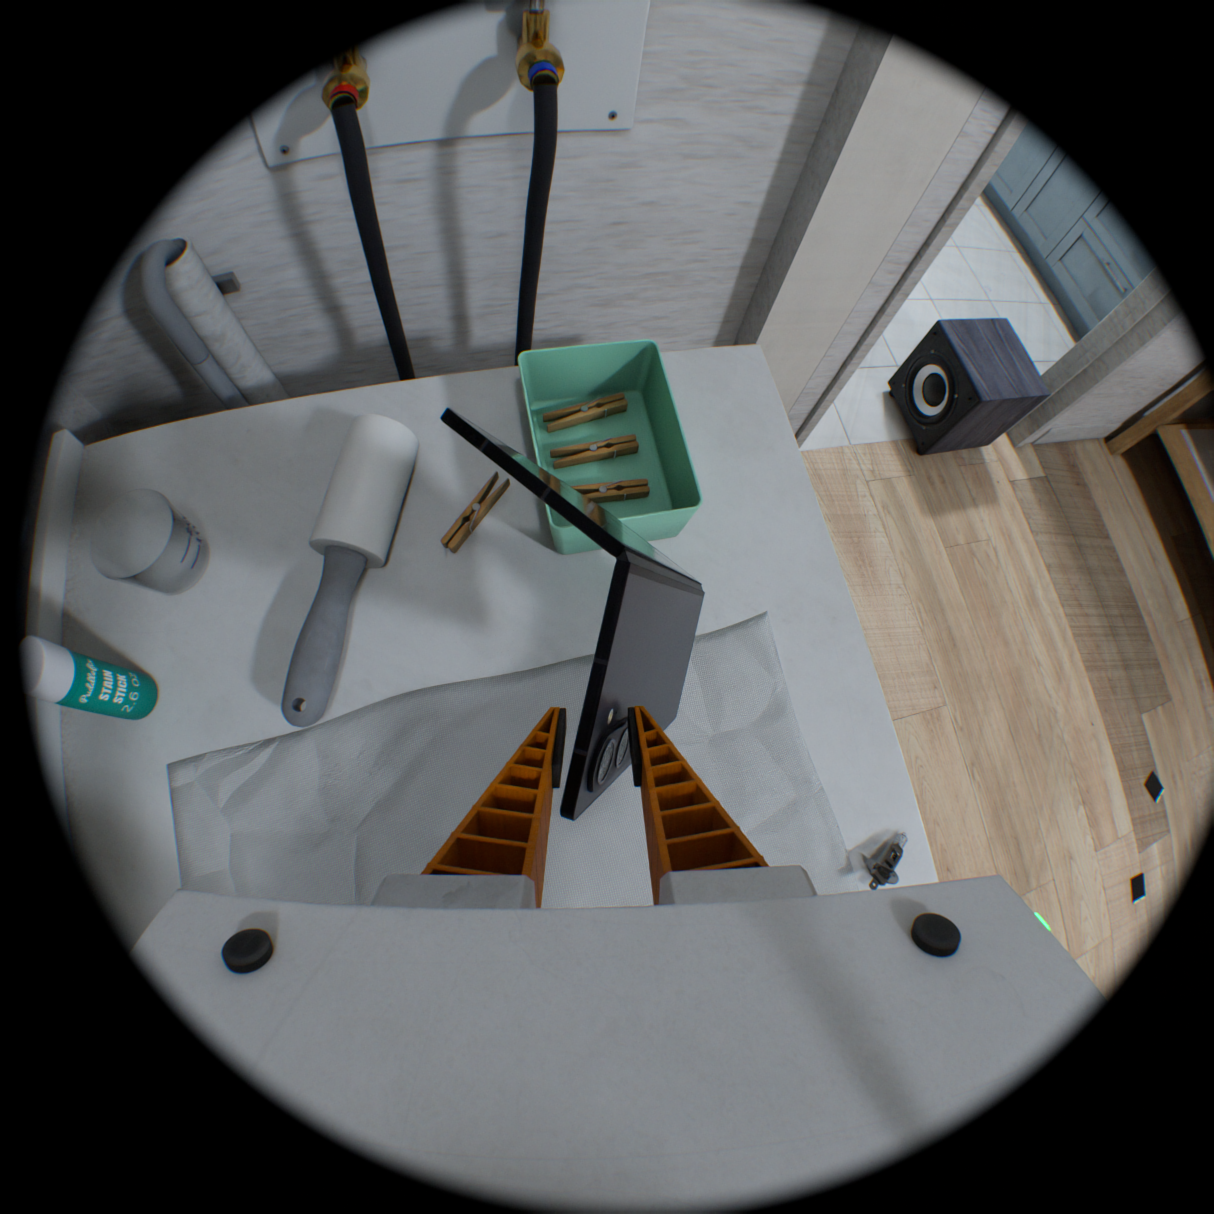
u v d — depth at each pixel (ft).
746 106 1.430
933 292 6.230
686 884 0.282
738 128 1.498
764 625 1.367
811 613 1.399
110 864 1.001
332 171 1.338
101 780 1.054
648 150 1.521
